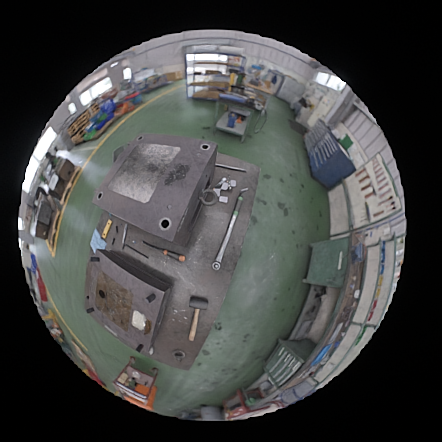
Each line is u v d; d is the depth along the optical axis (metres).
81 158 1.691
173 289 0.644
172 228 0.408
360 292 0.462
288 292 1.343
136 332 0.412
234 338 1.155
